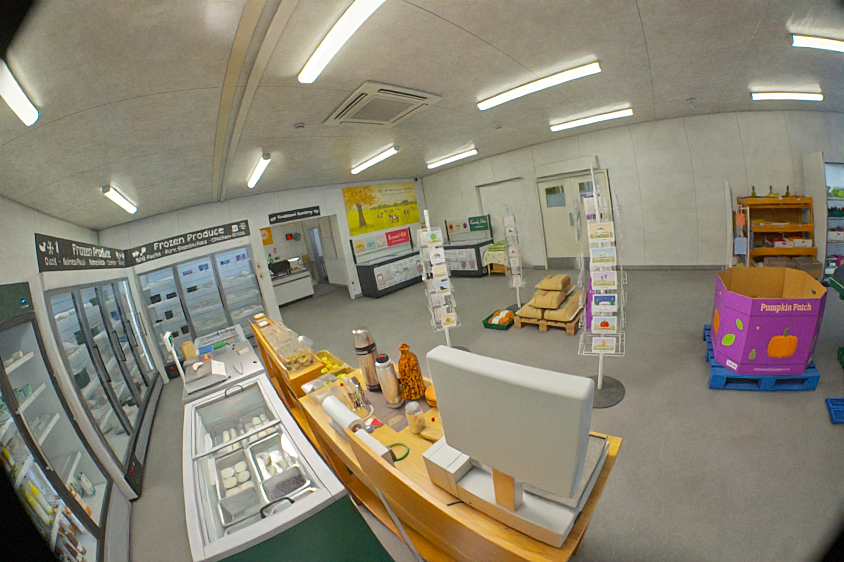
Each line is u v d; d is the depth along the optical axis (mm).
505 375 425
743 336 1308
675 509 794
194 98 1323
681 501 818
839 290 710
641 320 3027
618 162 4705
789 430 652
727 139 3009
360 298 6951
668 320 2796
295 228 9989
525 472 433
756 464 673
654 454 1239
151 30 554
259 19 932
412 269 7327
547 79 2358
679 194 3996
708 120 3175
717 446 1005
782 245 2210
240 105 1693
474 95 2771
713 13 824
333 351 3971
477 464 644
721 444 997
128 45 518
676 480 969
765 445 730
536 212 6292
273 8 898
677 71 1909
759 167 2659
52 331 626
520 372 422
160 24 563
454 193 7853
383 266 6672
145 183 2181
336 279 8923
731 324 1448
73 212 1484
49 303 632
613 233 1655
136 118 1092
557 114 3715
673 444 1234
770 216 2663
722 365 1520
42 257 590
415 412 950
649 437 1393
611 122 4224
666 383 1830
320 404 1225
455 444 566
